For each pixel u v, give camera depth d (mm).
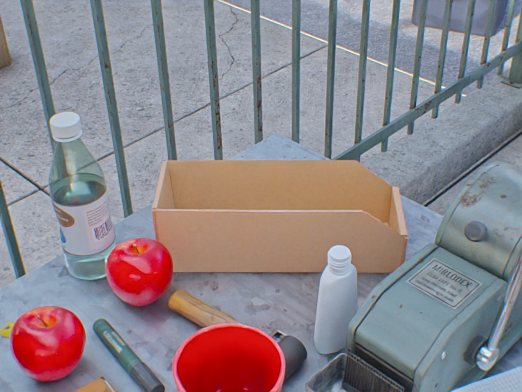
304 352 845
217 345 788
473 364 788
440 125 2481
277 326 909
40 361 803
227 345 790
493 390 818
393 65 2078
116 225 1065
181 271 984
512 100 2598
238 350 793
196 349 776
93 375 855
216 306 937
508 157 2561
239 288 961
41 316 831
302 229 936
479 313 764
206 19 1524
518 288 751
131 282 892
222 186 1029
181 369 754
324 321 840
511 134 2656
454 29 3312
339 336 860
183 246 959
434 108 2360
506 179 836
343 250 808
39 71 1288
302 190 1029
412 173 2274
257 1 1596
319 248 954
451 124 2485
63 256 1016
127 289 898
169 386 841
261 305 937
